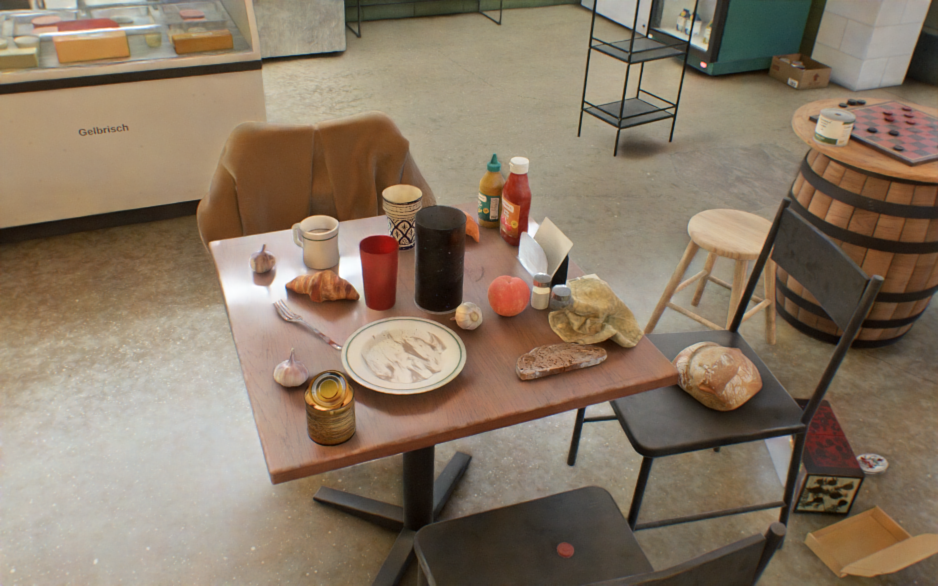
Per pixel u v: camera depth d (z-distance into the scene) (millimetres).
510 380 1469
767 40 5209
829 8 5134
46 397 2481
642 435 1783
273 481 1274
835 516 2179
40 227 3257
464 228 1564
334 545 2049
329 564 2000
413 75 5103
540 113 4615
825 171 2618
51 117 3021
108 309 2880
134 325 2805
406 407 1399
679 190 3829
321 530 2087
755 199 3772
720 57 5132
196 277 3073
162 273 3089
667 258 3297
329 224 1783
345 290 1651
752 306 3020
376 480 2238
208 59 3133
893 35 4963
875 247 2554
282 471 1270
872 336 2761
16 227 3220
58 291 2966
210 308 2905
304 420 1364
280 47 5185
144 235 3326
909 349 2822
